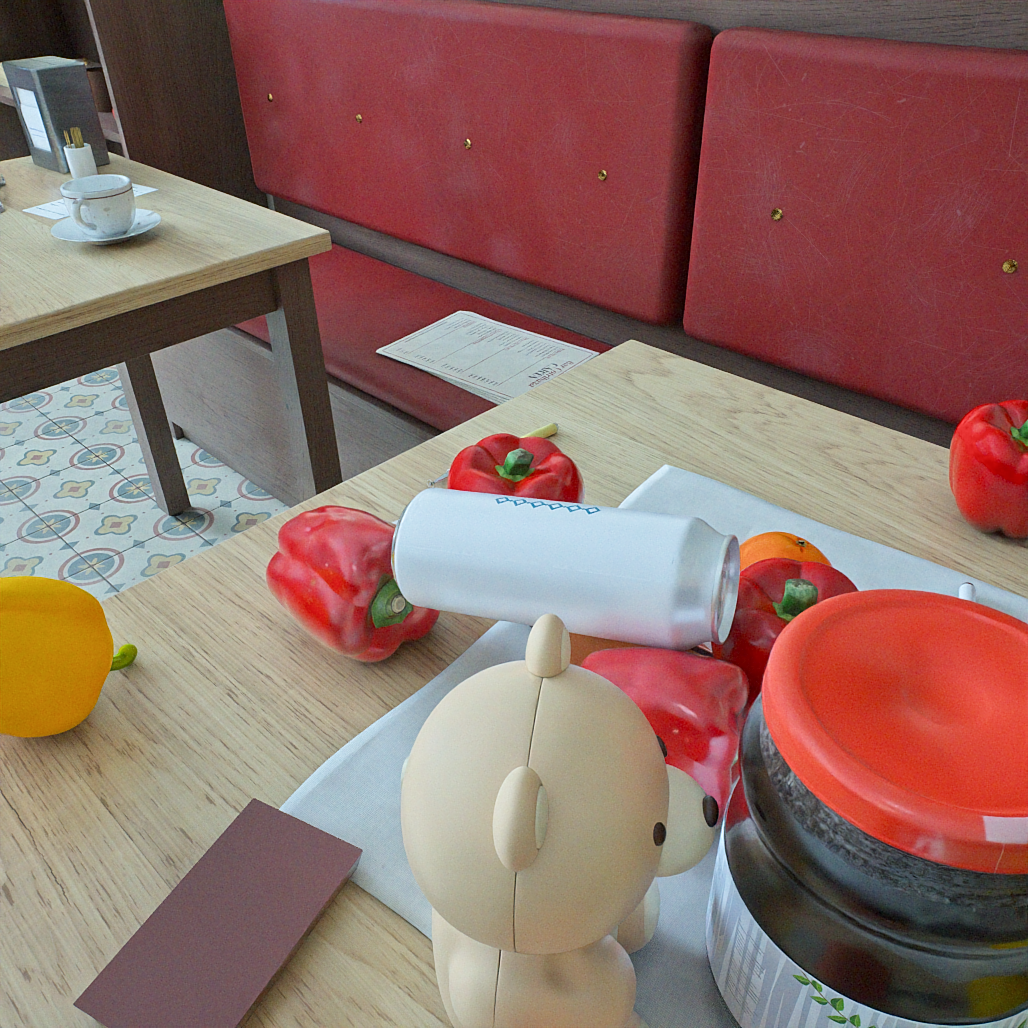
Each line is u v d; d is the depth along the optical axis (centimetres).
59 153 142.9
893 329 117.5
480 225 163.1
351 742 48.6
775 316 128.7
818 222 118.5
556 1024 29.4
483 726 28.2
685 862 28.4
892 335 118.0
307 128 187.2
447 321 157.3
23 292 103.4
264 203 227.9
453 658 54.0
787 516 65.0
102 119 214.2
